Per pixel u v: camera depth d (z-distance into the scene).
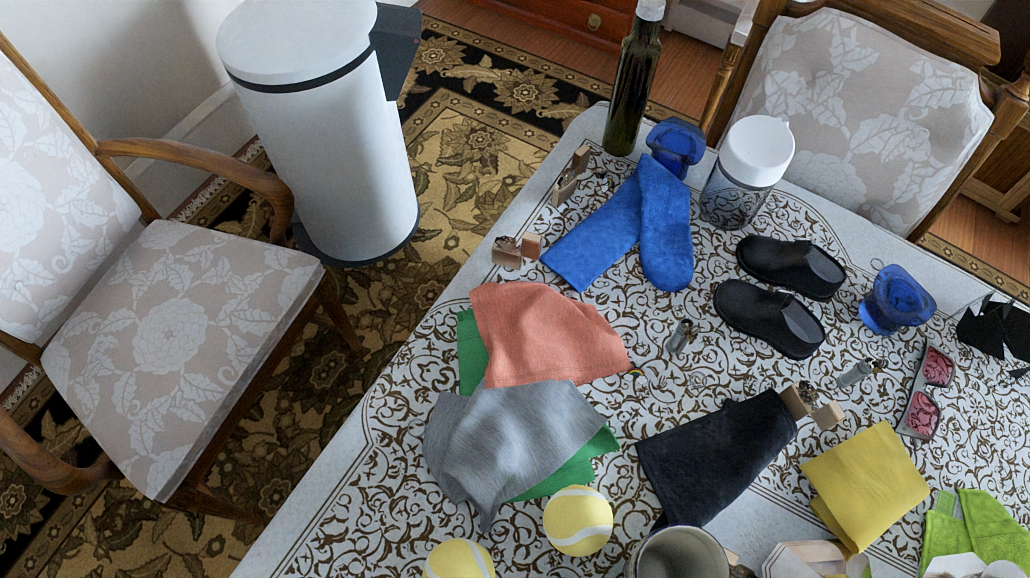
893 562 0.511
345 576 0.509
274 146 1.168
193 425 0.856
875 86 0.638
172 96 1.494
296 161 1.190
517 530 0.534
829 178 0.740
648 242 0.698
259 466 1.279
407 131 1.837
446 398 0.595
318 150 1.159
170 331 0.920
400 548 0.524
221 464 1.278
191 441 0.851
